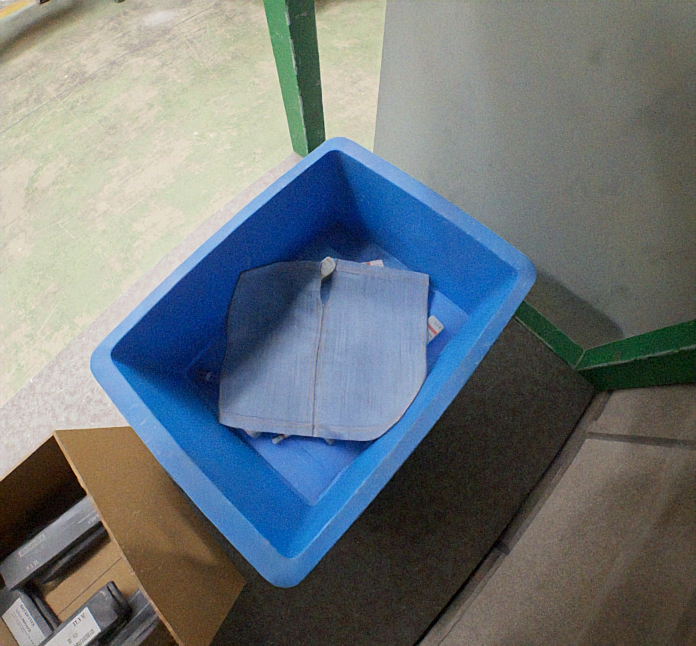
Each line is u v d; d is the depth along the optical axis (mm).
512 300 290
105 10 1165
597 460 336
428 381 355
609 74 238
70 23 1143
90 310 693
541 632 235
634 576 211
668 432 279
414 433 254
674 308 343
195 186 804
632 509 254
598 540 260
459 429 412
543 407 418
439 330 423
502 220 465
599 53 232
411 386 373
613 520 262
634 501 258
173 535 317
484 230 316
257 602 346
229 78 959
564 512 319
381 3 1112
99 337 460
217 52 1015
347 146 355
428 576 353
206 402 409
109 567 353
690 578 181
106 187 816
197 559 317
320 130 520
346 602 345
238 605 344
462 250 342
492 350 446
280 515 286
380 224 426
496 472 392
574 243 394
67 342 668
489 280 347
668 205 275
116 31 1099
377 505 383
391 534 371
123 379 271
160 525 313
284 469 385
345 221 493
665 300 346
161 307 305
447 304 453
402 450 250
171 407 305
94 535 348
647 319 384
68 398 429
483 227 317
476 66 317
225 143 855
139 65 1009
